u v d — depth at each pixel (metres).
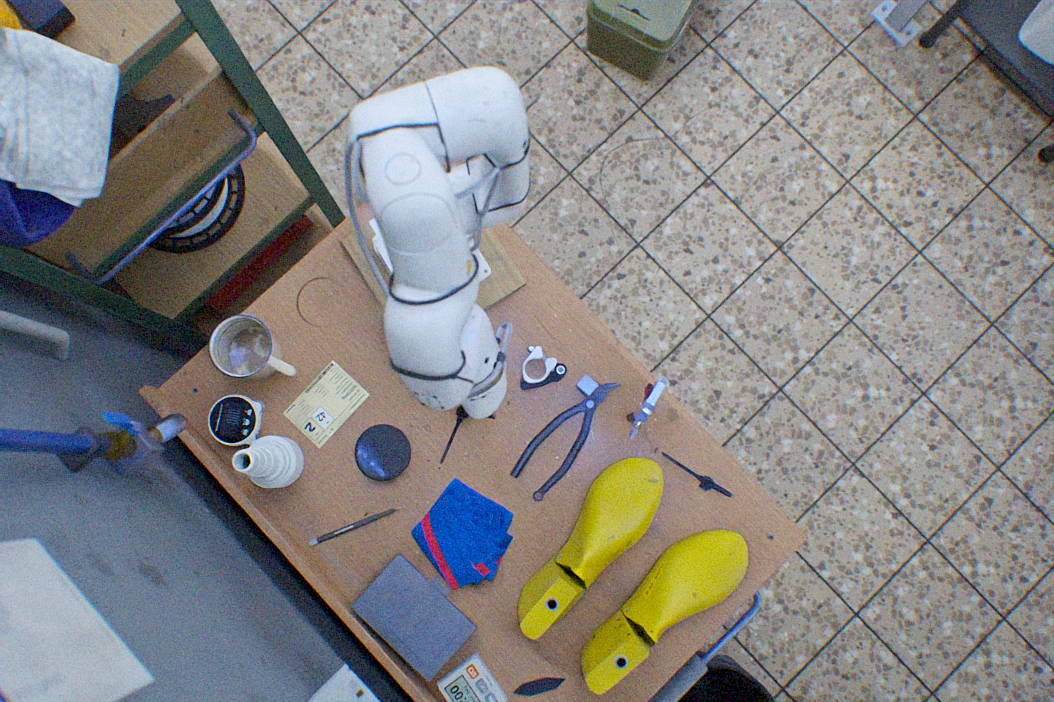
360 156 0.852
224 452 1.288
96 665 0.698
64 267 1.321
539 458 1.288
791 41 2.314
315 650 1.165
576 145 2.279
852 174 2.271
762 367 2.211
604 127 2.285
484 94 0.842
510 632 1.259
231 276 1.747
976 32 2.141
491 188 0.953
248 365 1.299
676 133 2.283
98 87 0.990
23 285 1.344
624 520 1.210
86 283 1.341
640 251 2.246
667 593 1.188
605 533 1.192
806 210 2.260
